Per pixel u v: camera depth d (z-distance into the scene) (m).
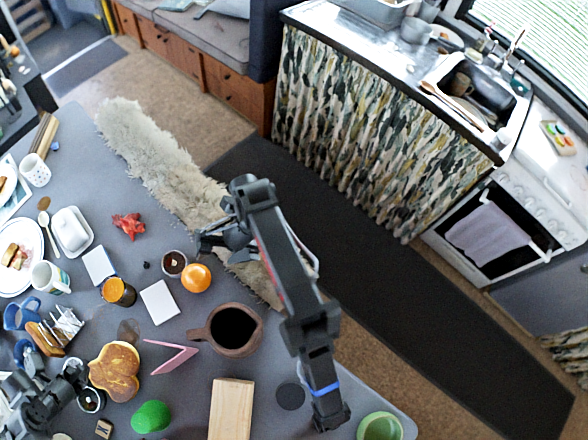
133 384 0.607
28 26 2.065
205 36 1.498
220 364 0.698
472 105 1.230
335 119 1.442
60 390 0.433
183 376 0.671
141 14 1.705
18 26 1.964
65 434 0.537
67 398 0.438
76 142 0.911
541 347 1.551
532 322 1.438
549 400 1.391
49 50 2.172
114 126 0.913
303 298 0.436
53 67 2.066
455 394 1.391
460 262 1.564
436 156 1.160
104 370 0.600
